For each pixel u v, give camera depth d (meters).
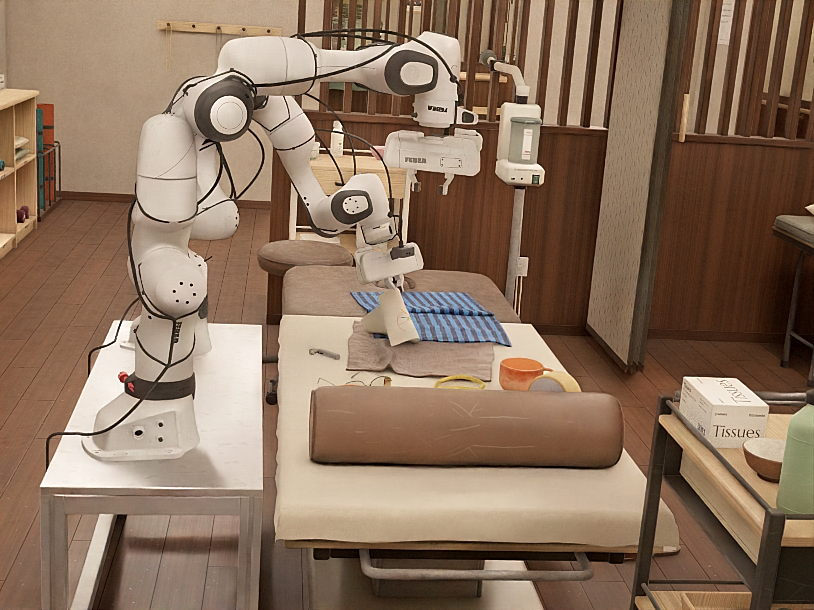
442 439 2.118
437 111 2.264
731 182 5.062
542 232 5.033
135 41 7.330
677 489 1.813
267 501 3.272
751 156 5.040
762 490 1.568
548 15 4.802
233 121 2.007
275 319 5.017
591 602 2.836
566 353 4.910
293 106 2.825
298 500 1.983
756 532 1.465
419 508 1.987
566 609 2.794
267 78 2.078
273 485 3.381
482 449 2.136
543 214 5.012
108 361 2.664
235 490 2.031
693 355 5.014
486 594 2.628
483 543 2.019
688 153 5.007
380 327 2.953
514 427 2.136
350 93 4.803
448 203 4.956
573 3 4.800
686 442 1.730
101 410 2.172
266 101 2.772
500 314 3.312
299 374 2.644
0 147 5.954
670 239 5.103
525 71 7.637
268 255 4.029
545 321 5.144
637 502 2.077
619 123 4.761
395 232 2.926
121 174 7.542
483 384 2.605
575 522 2.013
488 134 4.894
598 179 4.996
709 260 5.148
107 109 7.424
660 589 2.925
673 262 5.133
